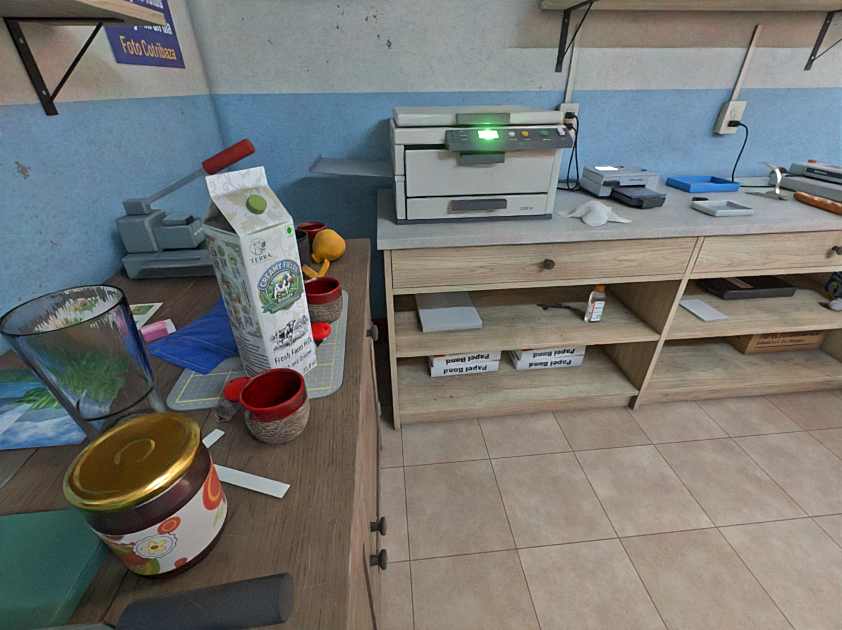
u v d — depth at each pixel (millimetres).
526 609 944
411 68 1354
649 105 1492
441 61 1352
